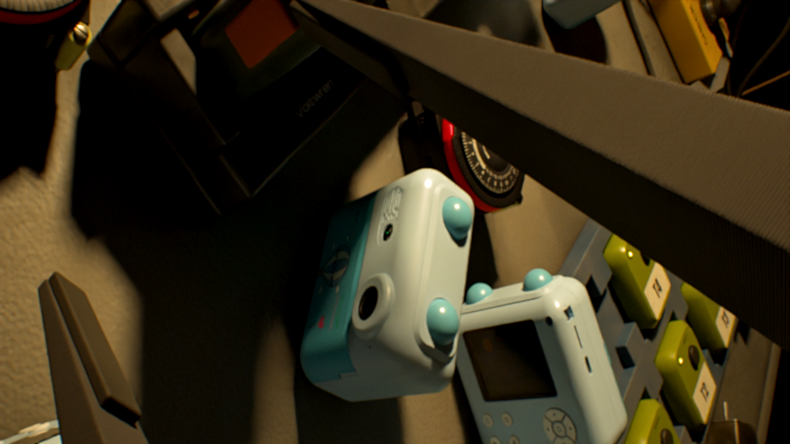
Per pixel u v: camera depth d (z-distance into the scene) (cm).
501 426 39.7
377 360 28.9
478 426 41.1
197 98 26.7
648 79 7.6
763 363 74.5
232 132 27.5
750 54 328.5
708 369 57.7
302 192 36.2
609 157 7.3
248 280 33.0
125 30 26.8
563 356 35.4
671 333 56.0
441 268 29.7
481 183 39.4
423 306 28.6
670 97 7.3
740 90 74.9
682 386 54.3
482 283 44.9
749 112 6.7
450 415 40.5
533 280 37.2
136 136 30.5
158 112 28.5
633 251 52.9
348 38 11.2
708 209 6.4
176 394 29.5
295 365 33.8
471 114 9.6
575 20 56.4
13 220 26.4
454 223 30.3
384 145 41.2
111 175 29.4
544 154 8.5
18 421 25.2
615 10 66.6
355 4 11.4
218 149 27.7
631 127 7.3
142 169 30.4
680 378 54.2
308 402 33.9
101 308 28.1
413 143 41.0
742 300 7.1
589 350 36.1
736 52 314.7
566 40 58.9
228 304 32.0
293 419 33.2
